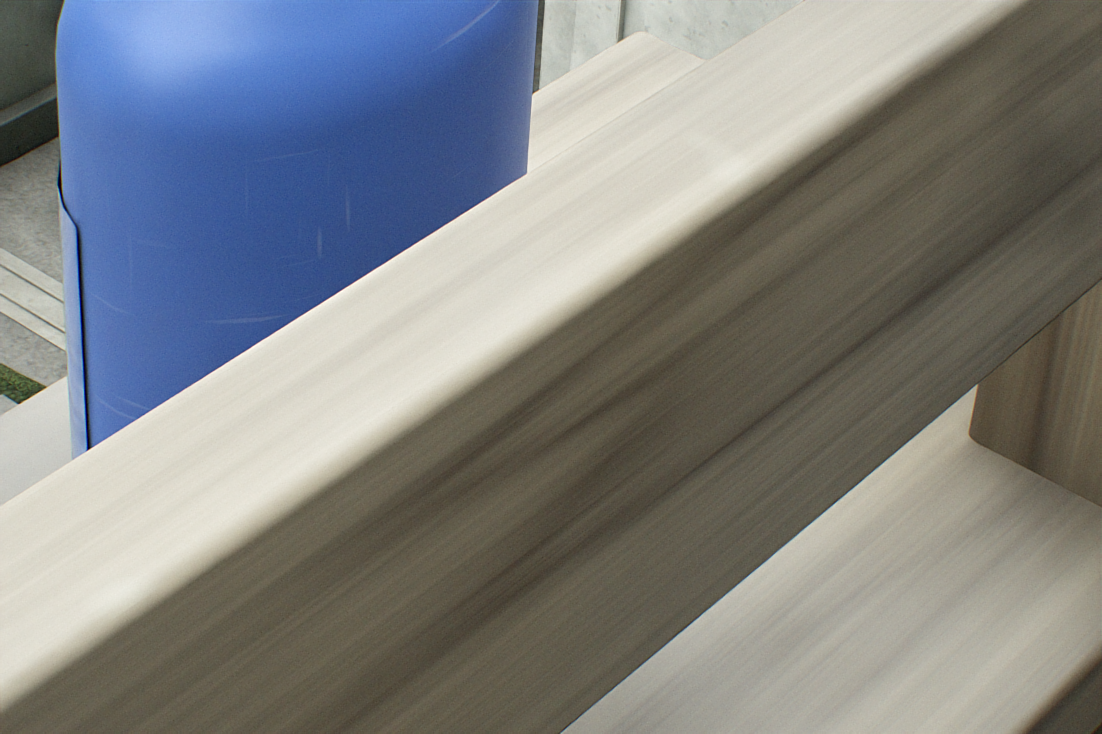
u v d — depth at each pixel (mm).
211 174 331
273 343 256
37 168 2868
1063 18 326
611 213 275
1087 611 441
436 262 267
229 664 243
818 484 328
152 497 238
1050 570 448
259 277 342
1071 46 331
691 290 281
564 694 298
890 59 301
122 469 241
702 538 309
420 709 274
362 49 332
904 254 319
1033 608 441
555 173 280
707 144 286
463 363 255
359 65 332
